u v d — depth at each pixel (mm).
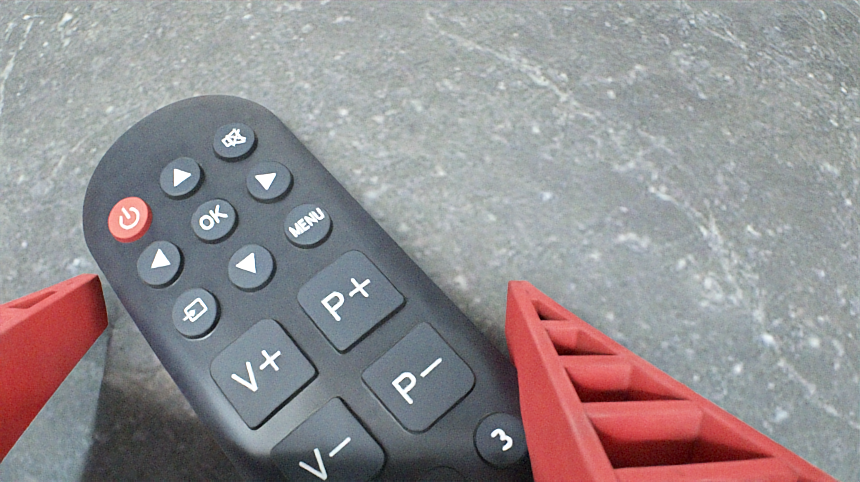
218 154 125
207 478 119
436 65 162
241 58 164
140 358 130
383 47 165
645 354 129
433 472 99
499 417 103
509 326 122
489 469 100
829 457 118
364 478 98
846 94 159
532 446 93
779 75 161
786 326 131
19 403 95
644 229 141
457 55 163
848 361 127
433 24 168
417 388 105
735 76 160
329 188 125
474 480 100
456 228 142
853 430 120
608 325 132
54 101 160
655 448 74
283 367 106
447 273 137
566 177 147
